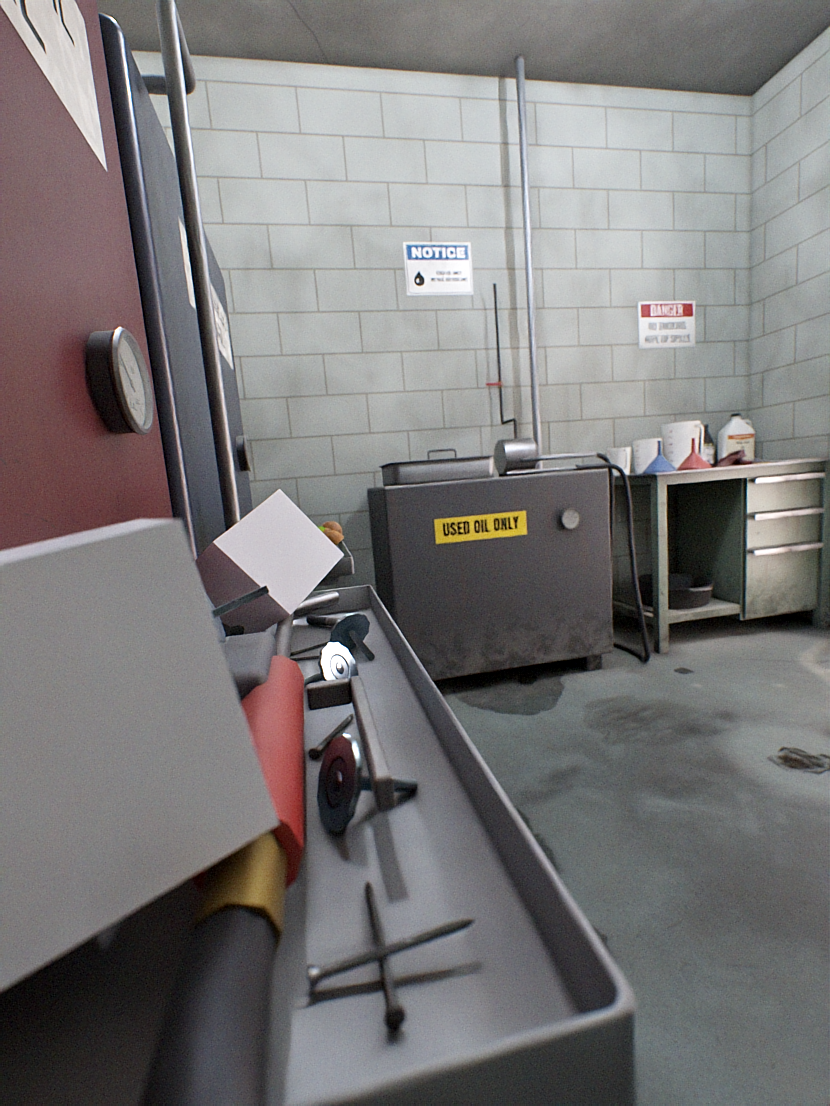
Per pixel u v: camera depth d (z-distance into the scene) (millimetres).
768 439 2958
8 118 296
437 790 231
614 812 1376
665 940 995
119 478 407
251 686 261
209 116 2322
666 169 2786
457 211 2592
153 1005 143
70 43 403
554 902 140
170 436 614
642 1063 793
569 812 1391
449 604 2144
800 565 2604
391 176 2509
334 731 289
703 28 2361
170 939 164
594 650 2311
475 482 2103
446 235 2595
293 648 461
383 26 2216
